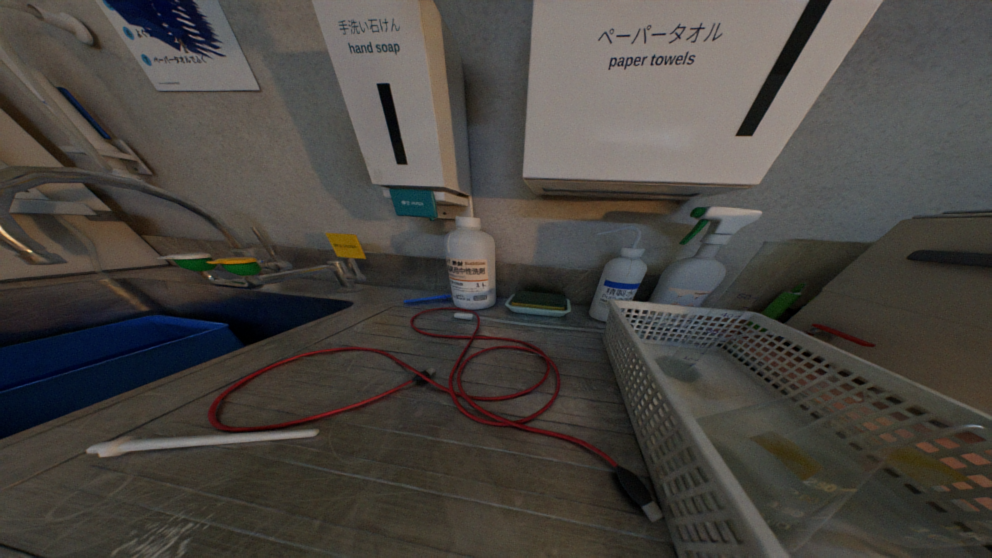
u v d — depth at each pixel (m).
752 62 0.171
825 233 0.335
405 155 0.267
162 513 0.119
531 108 0.207
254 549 0.108
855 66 0.236
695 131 0.200
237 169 0.415
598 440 0.174
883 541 0.121
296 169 0.398
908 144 0.265
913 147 0.266
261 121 0.357
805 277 0.380
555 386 0.230
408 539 0.115
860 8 0.149
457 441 0.165
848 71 0.239
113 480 0.131
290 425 0.172
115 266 0.518
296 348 0.267
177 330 0.539
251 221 0.485
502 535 0.118
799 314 0.317
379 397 0.200
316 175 0.399
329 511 0.124
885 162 0.278
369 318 0.359
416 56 0.212
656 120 0.199
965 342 0.189
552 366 0.262
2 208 0.251
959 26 0.212
